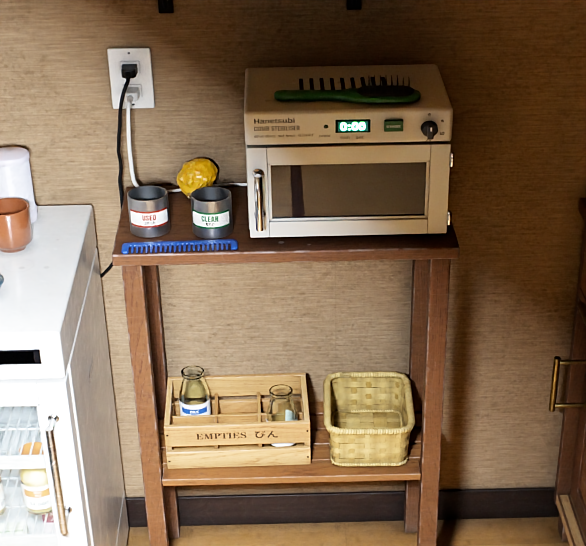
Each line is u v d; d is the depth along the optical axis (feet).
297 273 8.306
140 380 7.610
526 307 8.479
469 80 7.642
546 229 8.178
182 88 7.628
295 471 8.064
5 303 6.792
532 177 7.984
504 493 9.268
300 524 9.362
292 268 8.286
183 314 8.449
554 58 7.582
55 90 7.617
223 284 8.336
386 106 6.834
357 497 9.257
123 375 8.691
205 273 8.291
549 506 9.341
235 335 8.543
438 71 7.307
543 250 8.257
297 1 7.368
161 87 7.622
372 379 8.496
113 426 8.512
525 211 8.107
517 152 7.893
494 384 8.797
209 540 9.221
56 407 6.746
